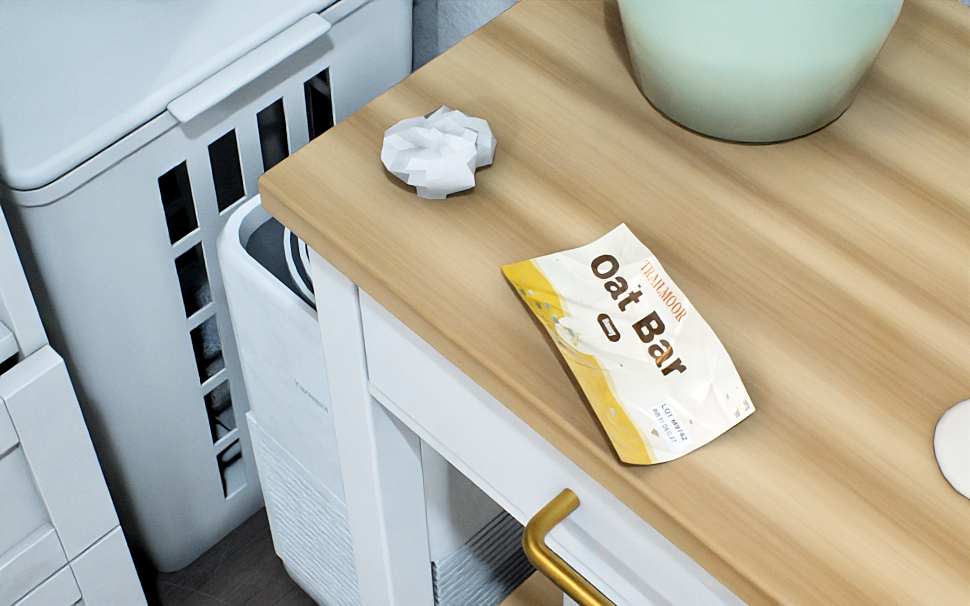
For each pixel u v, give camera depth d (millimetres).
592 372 711
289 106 1239
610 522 753
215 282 1304
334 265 785
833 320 738
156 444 1380
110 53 1149
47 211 1120
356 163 800
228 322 1350
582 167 796
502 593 1381
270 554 1549
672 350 719
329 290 839
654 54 772
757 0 726
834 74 758
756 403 711
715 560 673
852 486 685
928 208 777
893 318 738
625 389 711
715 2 733
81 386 1300
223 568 1540
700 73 759
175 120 1148
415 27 1382
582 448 704
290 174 796
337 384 905
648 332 728
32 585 1194
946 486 684
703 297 747
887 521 675
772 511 678
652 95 806
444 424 829
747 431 702
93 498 1188
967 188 784
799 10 729
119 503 1468
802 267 756
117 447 1360
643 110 819
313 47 1218
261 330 1210
